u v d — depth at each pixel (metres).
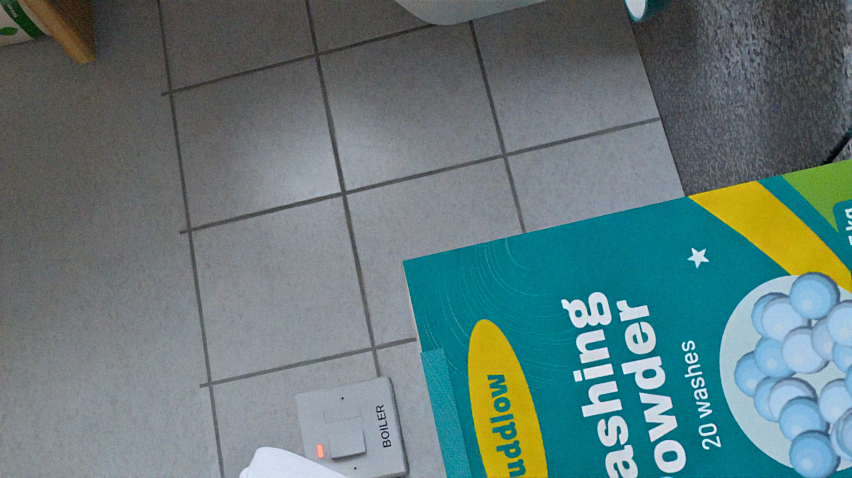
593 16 0.862
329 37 0.905
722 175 0.688
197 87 0.916
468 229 0.826
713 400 0.443
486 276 0.464
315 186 0.864
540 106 0.846
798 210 0.446
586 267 0.458
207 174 0.888
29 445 0.851
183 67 0.926
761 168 0.605
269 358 0.826
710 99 0.677
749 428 0.439
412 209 0.841
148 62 0.942
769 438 0.437
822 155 0.509
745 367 0.442
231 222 0.870
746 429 0.439
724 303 0.447
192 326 0.848
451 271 0.467
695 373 0.445
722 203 0.452
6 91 0.963
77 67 0.955
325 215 0.855
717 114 0.669
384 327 0.816
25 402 0.863
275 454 0.145
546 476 0.450
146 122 0.923
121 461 0.831
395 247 0.834
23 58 0.971
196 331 0.846
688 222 0.453
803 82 0.512
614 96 0.836
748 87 0.596
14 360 0.877
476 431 0.457
